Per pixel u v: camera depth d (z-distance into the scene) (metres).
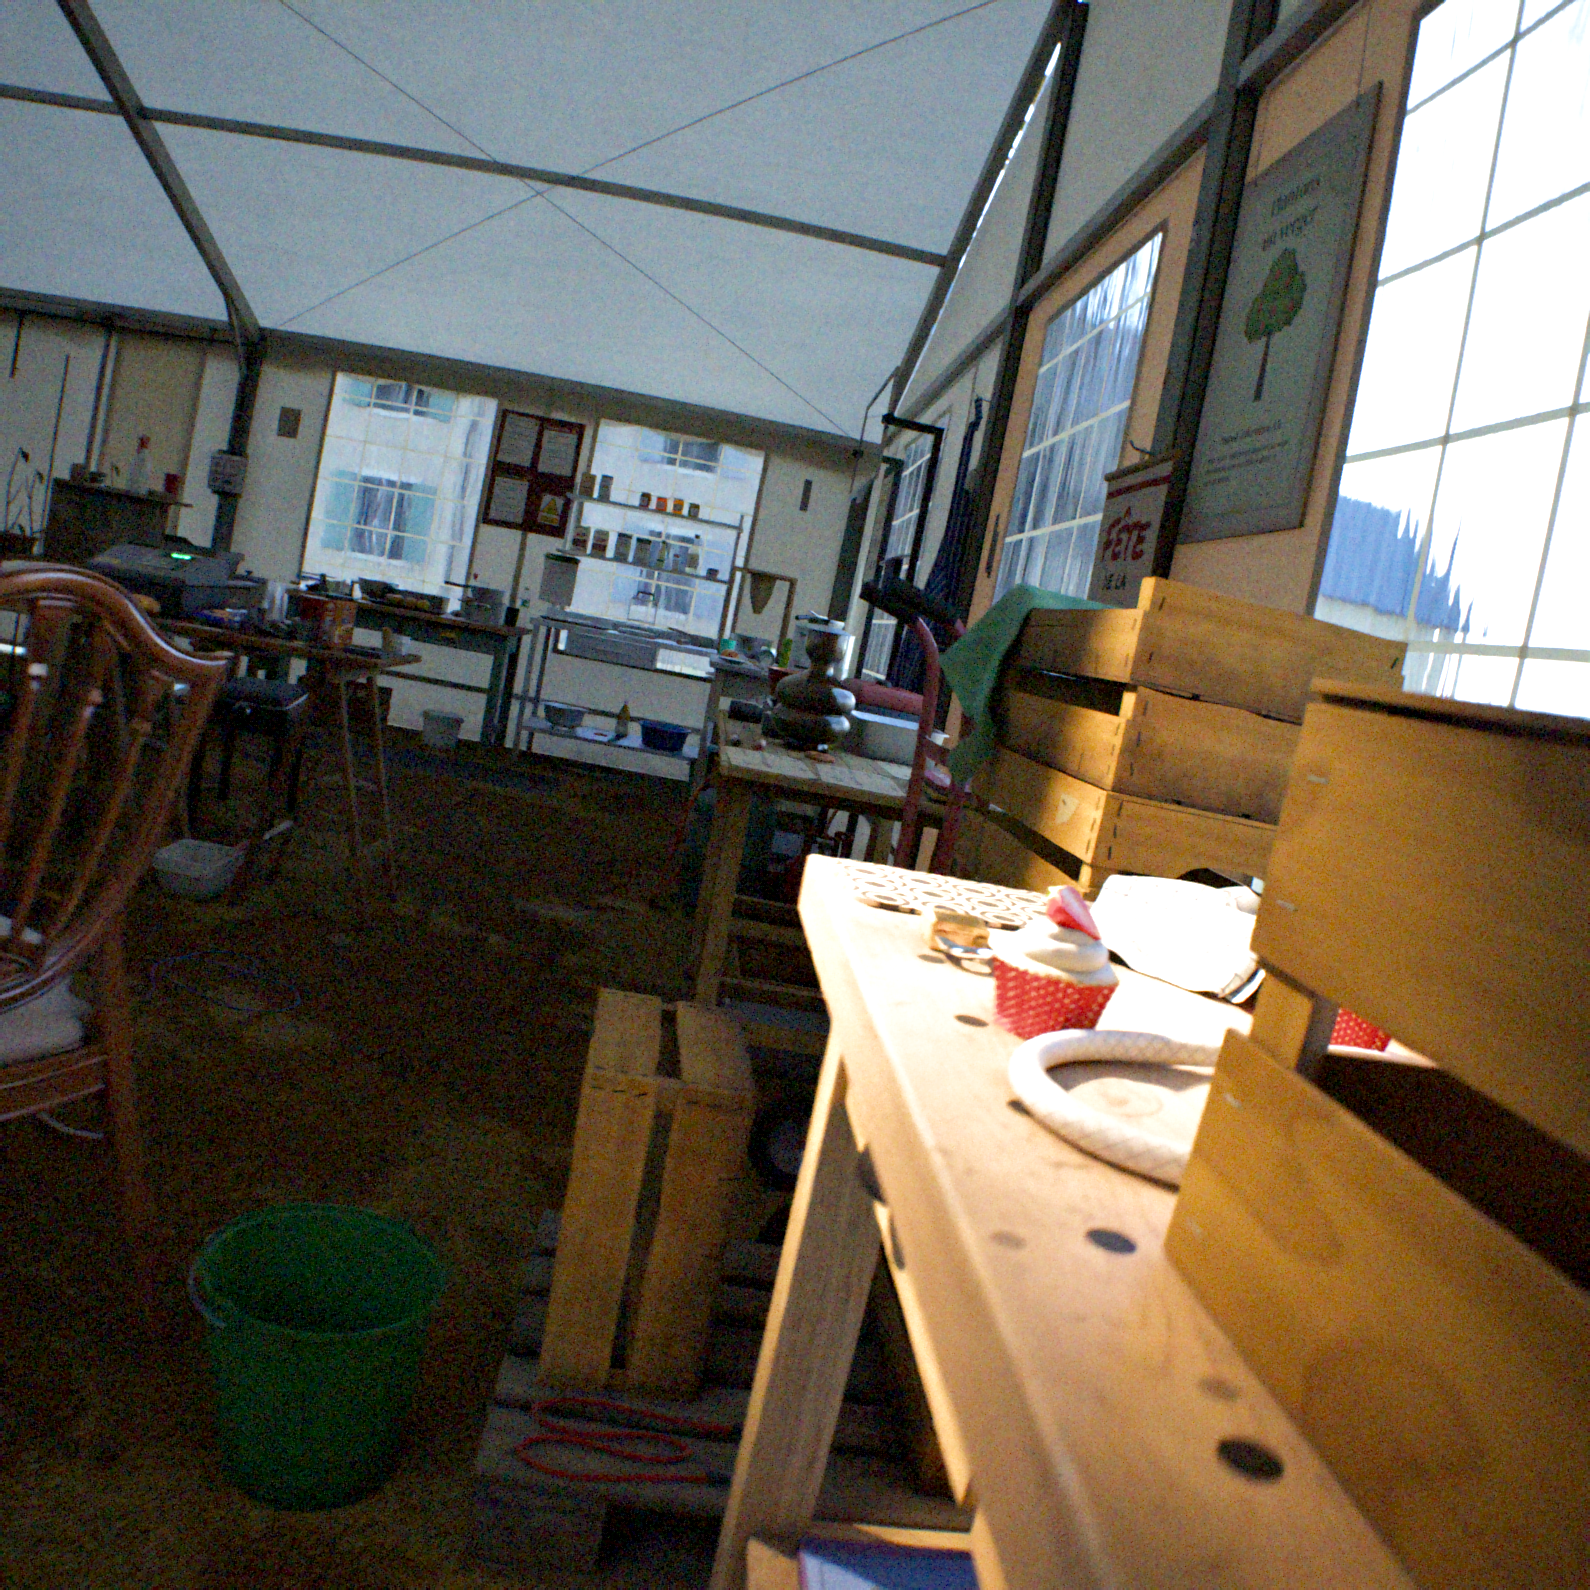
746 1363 1.482
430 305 6.587
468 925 3.636
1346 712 0.351
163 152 5.333
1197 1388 0.319
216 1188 1.851
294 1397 1.178
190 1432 1.300
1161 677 1.157
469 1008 2.943
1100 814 1.171
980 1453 0.332
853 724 3.318
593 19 4.288
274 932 3.165
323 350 7.156
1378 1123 0.396
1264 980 0.380
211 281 6.600
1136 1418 0.300
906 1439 1.368
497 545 7.446
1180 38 2.687
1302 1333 0.311
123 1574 1.077
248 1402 1.187
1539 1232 0.414
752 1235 2.118
